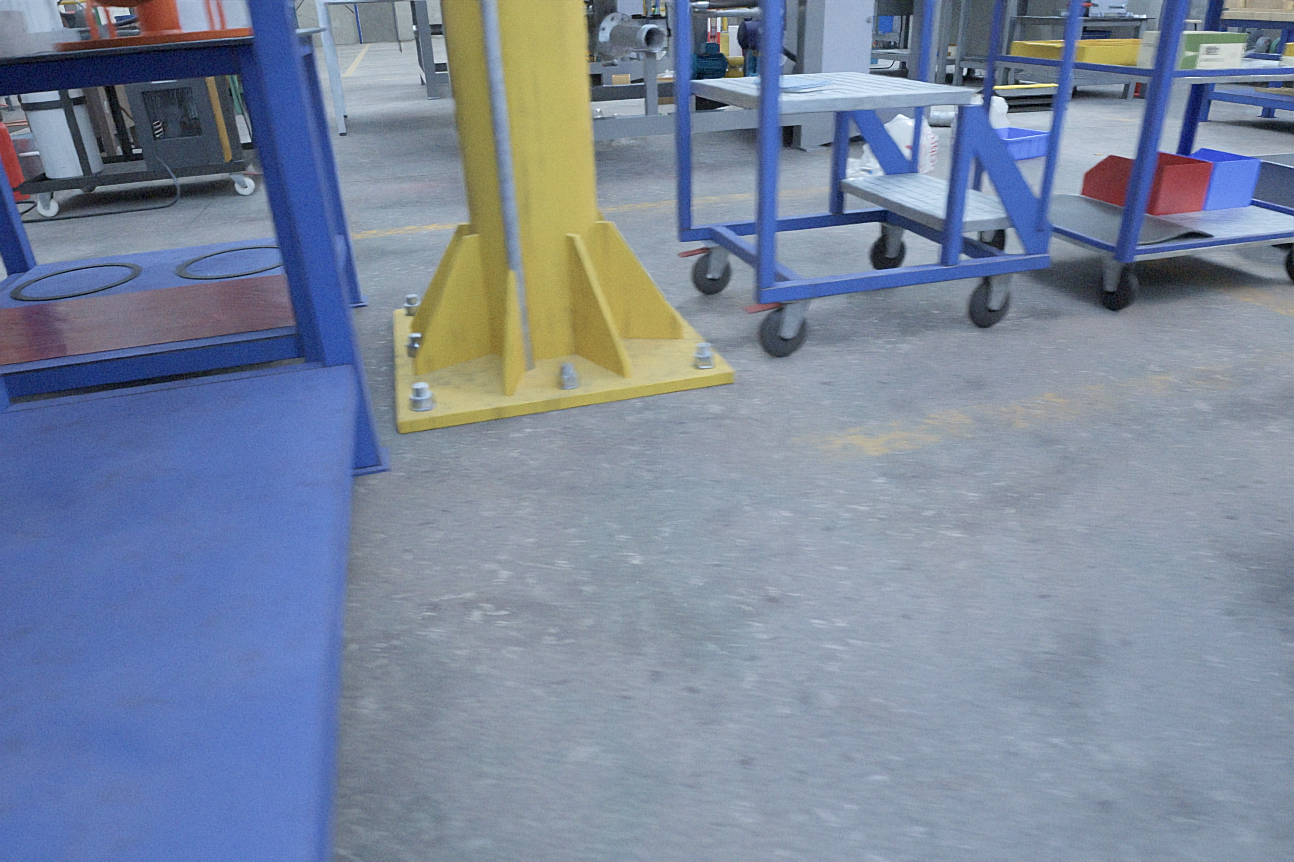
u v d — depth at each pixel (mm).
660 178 3275
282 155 1054
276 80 1014
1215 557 1013
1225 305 1814
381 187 3340
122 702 615
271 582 745
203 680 635
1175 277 1998
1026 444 1286
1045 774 742
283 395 1110
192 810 528
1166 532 1065
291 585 740
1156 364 1540
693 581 1015
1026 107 4829
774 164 1406
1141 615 926
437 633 945
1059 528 1083
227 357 1311
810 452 1288
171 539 811
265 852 500
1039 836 687
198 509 859
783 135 4185
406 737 810
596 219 1581
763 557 1053
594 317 1516
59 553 794
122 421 1057
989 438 1307
